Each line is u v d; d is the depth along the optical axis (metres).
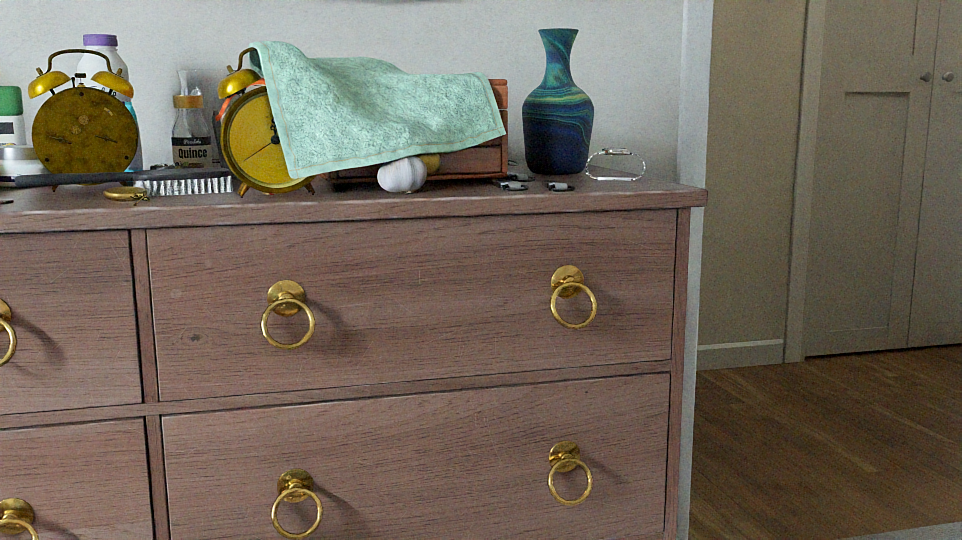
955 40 3.036
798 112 2.936
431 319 1.022
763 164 2.941
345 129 0.976
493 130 1.104
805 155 2.956
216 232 0.944
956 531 1.912
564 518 1.116
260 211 0.937
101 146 1.053
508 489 1.089
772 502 2.050
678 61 1.521
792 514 1.991
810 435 2.447
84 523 0.968
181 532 0.997
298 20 1.355
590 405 1.094
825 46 2.899
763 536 1.893
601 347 1.083
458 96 1.083
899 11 2.970
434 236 1.004
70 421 0.947
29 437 0.937
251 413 0.991
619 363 1.100
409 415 1.038
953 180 3.154
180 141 1.178
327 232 0.973
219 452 0.990
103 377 0.944
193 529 1.000
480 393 1.055
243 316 0.968
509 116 1.466
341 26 1.372
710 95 2.847
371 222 0.983
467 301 1.028
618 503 1.131
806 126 2.936
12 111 1.186
